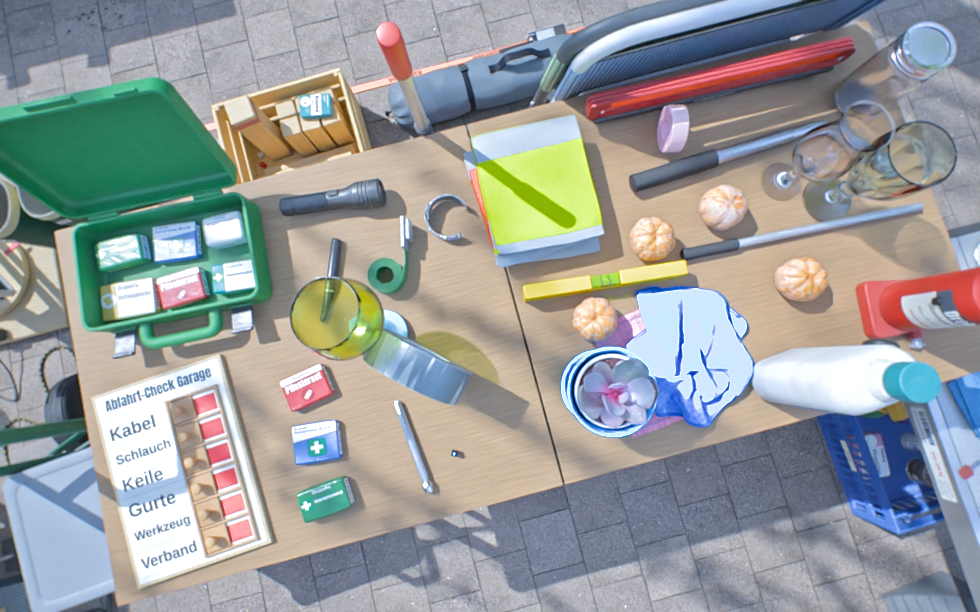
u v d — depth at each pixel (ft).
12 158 2.062
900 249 2.429
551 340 2.403
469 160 2.385
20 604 4.673
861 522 4.661
